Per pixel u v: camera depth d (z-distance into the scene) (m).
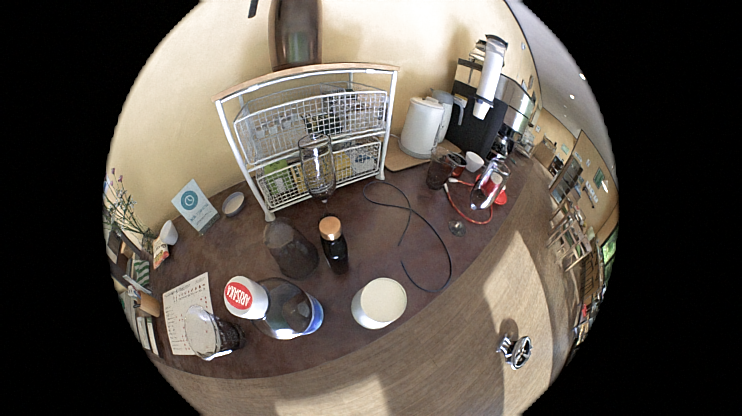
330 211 0.410
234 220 0.372
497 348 0.673
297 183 0.378
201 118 0.260
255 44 0.208
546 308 0.729
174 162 0.262
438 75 0.555
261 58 0.254
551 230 1.395
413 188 0.478
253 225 0.368
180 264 0.247
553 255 1.199
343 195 0.447
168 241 0.247
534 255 1.273
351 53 0.367
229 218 0.375
